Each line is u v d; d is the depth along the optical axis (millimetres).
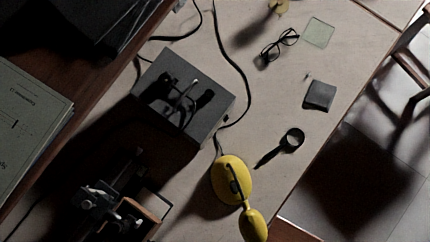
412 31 1871
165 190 1332
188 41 1412
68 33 889
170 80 1227
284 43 1387
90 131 1363
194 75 1253
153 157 1349
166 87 1226
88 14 887
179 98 1241
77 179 1338
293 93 1382
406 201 2164
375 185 2178
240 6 1432
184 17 1426
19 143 833
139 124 1366
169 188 1333
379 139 2217
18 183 838
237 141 1357
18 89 851
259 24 1421
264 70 1395
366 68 1396
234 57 1403
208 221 1316
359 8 1430
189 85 1216
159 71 1255
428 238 2134
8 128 838
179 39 1413
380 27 1419
